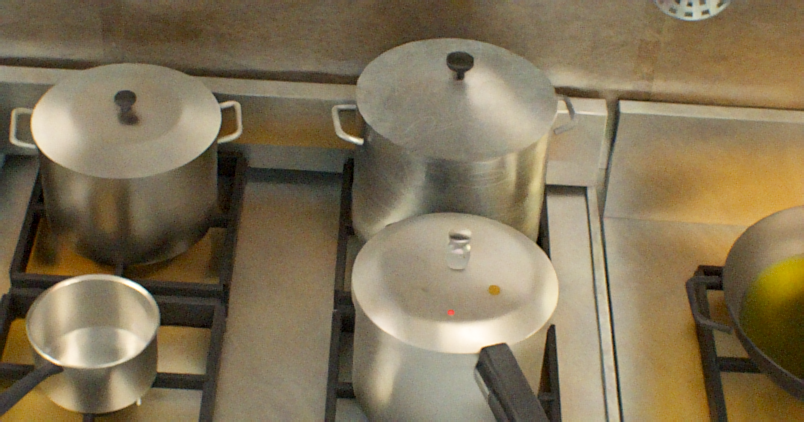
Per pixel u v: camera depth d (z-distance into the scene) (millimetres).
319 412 2341
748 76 2638
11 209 2631
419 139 2314
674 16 2528
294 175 2728
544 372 2421
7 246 2566
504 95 2369
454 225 2220
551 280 2172
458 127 2321
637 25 2583
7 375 2299
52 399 2242
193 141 2400
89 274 2527
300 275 2550
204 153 2410
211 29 2608
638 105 2647
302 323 2472
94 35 2620
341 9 2578
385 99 2369
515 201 2382
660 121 2644
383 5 2572
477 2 2564
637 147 2678
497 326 2091
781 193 2731
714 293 2647
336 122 2390
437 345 2076
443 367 2099
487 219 2257
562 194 2725
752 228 2481
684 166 2700
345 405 2354
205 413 2253
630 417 2439
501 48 2495
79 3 2583
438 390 2126
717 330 2327
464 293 2119
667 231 2755
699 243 2736
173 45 2629
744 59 2617
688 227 2765
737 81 2644
